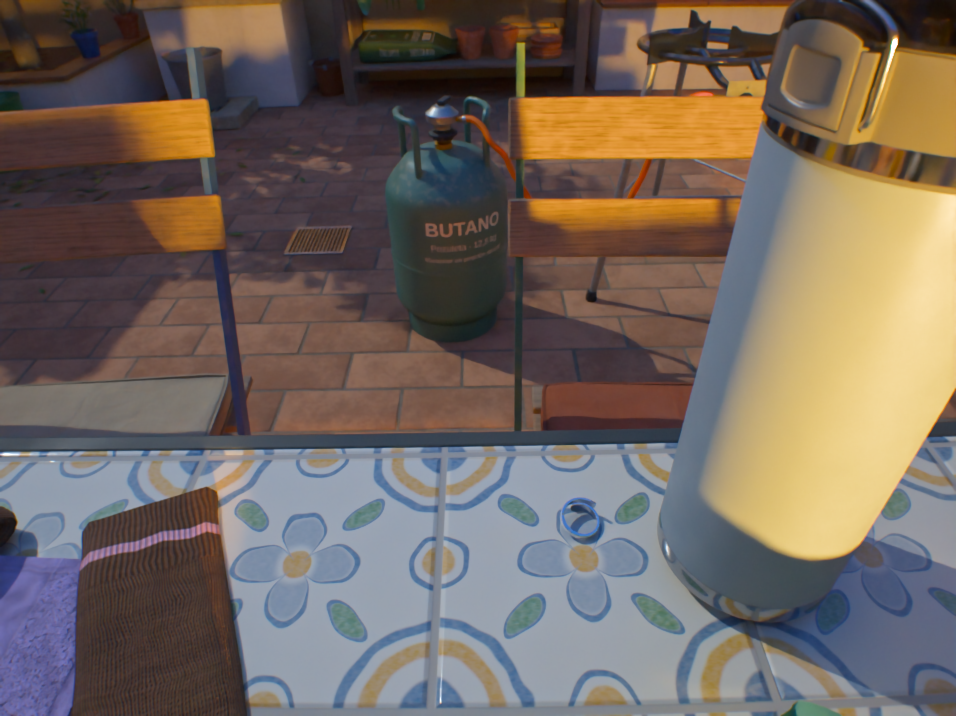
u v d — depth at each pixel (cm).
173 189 254.3
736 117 61.5
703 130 61.9
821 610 27.1
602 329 169.6
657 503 32.0
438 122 139.2
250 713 24.3
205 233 68.0
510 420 142.7
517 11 356.1
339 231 219.2
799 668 25.1
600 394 74.7
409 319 174.1
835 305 16.8
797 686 24.5
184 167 273.5
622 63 342.0
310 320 176.4
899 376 17.4
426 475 33.9
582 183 248.0
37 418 73.6
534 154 63.1
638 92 347.6
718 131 61.9
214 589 27.8
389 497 32.7
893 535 30.0
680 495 25.8
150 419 73.8
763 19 327.5
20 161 65.3
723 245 64.3
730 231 64.0
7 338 173.6
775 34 144.7
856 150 14.7
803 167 16.0
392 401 148.7
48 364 163.2
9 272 203.4
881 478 20.3
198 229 67.9
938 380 17.6
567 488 32.9
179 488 33.5
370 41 326.8
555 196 238.7
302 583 28.8
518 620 27.2
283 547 30.4
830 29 13.7
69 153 65.4
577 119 62.2
